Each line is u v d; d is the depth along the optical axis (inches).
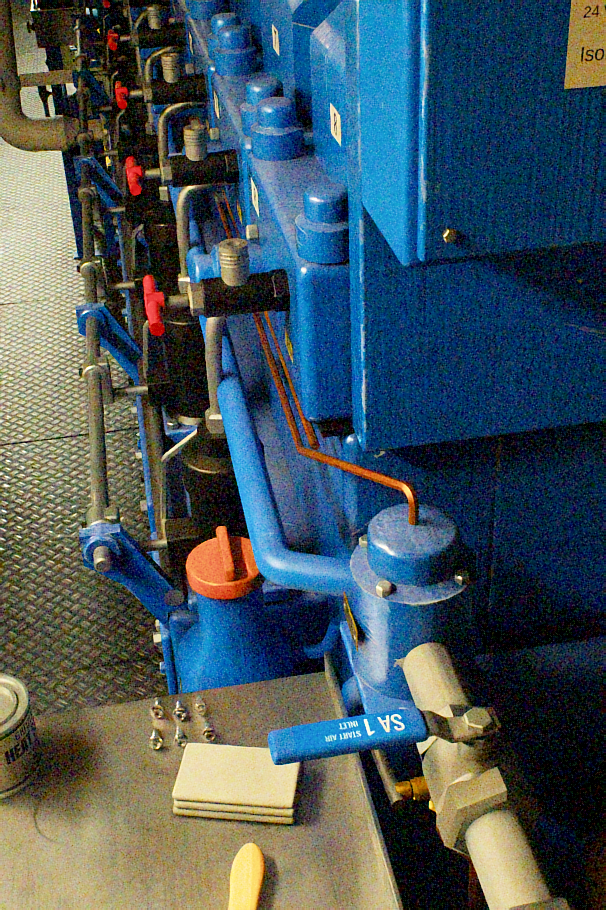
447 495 44.97
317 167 48.39
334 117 44.16
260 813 38.90
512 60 28.57
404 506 35.33
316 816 39.33
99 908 36.57
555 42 28.53
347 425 42.96
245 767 40.00
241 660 48.00
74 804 40.19
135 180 53.47
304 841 38.47
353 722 29.22
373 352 39.16
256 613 47.76
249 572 46.41
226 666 47.94
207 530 51.16
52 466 122.23
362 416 40.57
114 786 40.82
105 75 132.91
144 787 40.72
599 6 28.23
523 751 45.49
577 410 41.99
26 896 37.05
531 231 31.17
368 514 44.77
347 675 49.97
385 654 34.97
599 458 45.36
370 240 36.94
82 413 131.68
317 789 40.34
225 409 46.69
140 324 75.49
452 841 29.39
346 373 41.91
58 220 185.43
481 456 44.27
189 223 60.47
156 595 51.81
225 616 47.08
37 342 147.82
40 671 95.23
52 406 133.35
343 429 42.94
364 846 38.20
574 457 45.11
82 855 38.34
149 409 65.84
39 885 37.39
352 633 35.73
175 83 67.26
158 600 51.99
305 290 39.94
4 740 39.37
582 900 51.42
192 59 75.38
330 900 36.48
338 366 41.69
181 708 43.25
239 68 61.75
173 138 77.31
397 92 29.57
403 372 39.79
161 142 72.88
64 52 219.14
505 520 46.17
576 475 45.60
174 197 68.60
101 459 55.51
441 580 34.07
